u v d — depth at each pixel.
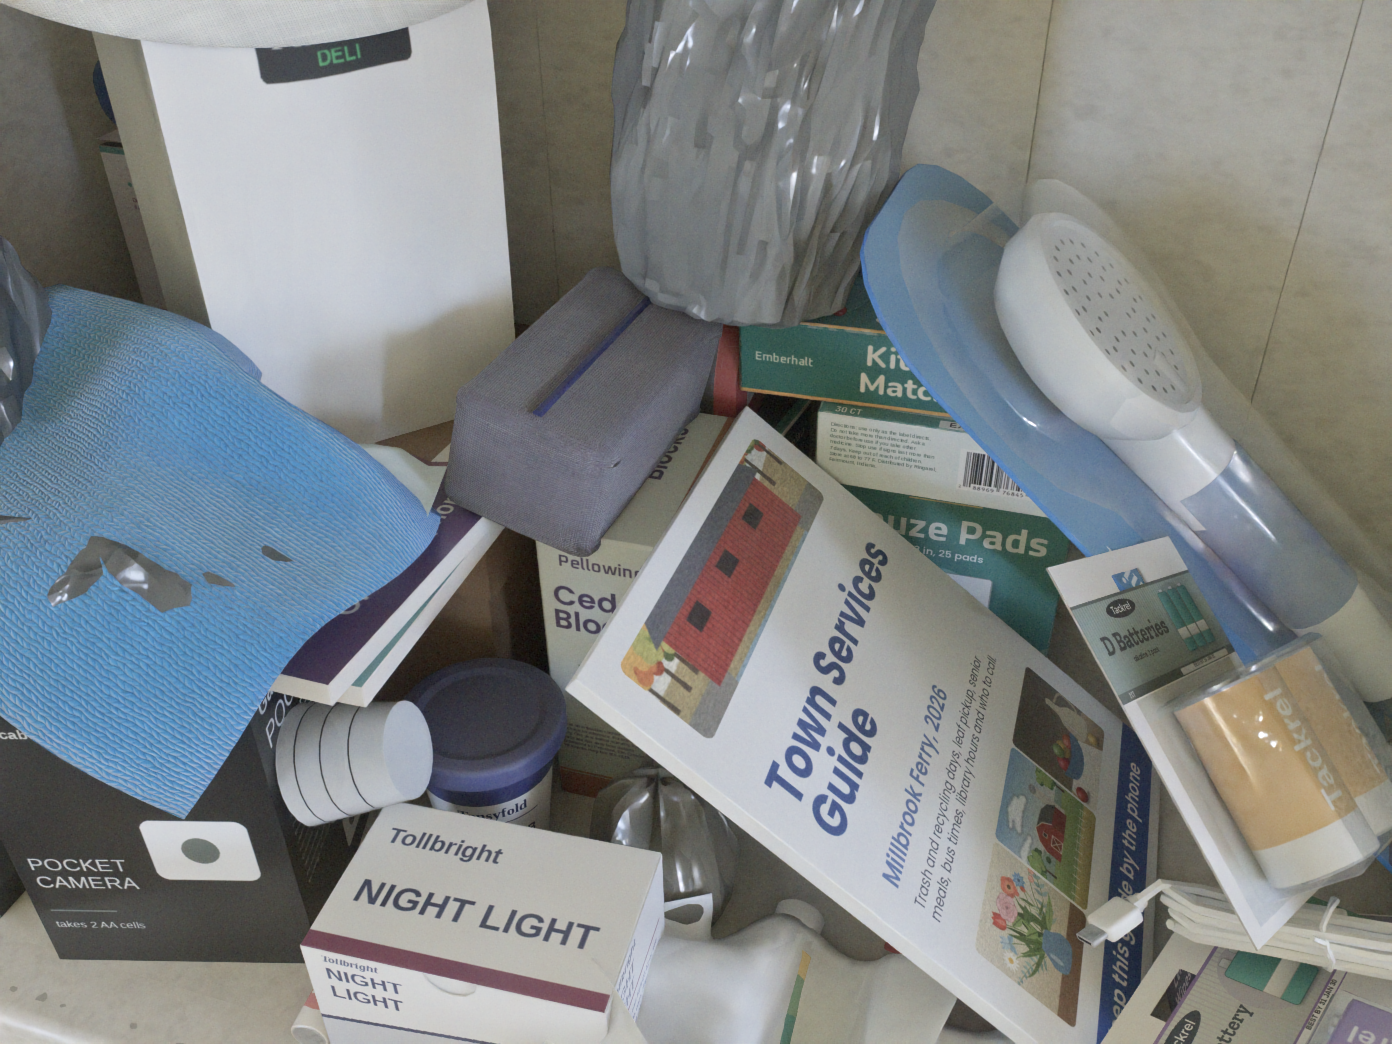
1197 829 0.371
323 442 0.407
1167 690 0.401
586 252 0.605
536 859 0.419
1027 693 0.516
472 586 0.502
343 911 0.402
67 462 0.401
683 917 0.454
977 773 0.466
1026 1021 0.406
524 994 0.377
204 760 0.362
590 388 0.436
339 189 0.431
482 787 0.448
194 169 0.411
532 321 0.637
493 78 0.455
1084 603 0.395
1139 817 0.511
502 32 0.556
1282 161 0.490
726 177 0.436
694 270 0.462
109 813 0.426
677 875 0.450
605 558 0.458
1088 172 0.514
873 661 0.469
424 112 0.444
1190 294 0.530
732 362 0.524
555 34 0.549
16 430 0.420
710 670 0.415
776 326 0.480
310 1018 0.437
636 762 0.516
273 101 0.407
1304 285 0.514
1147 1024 0.406
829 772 0.420
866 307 0.508
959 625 0.516
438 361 0.493
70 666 0.356
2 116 0.550
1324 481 0.558
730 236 0.448
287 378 0.463
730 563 0.454
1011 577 0.569
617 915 0.400
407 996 0.394
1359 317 0.514
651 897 0.414
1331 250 0.503
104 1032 0.448
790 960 0.444
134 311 0.437
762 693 0.424
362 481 0.408
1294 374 0.536
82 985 0.464
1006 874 0.442
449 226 0.470
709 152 0.436
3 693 0.357
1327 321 0.519
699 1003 0.415
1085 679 0.598
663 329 0.478
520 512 0.433
